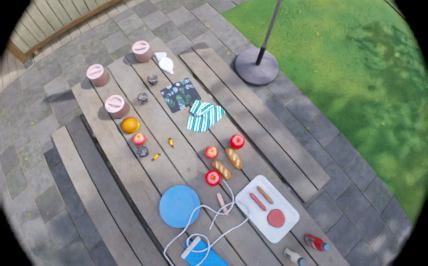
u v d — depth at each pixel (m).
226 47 2.332
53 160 1.845
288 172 1.415
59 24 2.143
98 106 1.234
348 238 1.659
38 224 1.635
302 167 1.429
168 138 1.172
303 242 0.995
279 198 1.061
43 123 1.973
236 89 1.633
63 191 1.750
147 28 2.416
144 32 2.393
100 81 1.233
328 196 1.786
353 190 1.805
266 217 1.033
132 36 2.371
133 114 1.219
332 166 1.882
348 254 1.611
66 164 1.400
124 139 1.169
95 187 1.355
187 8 2.545
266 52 2.229
